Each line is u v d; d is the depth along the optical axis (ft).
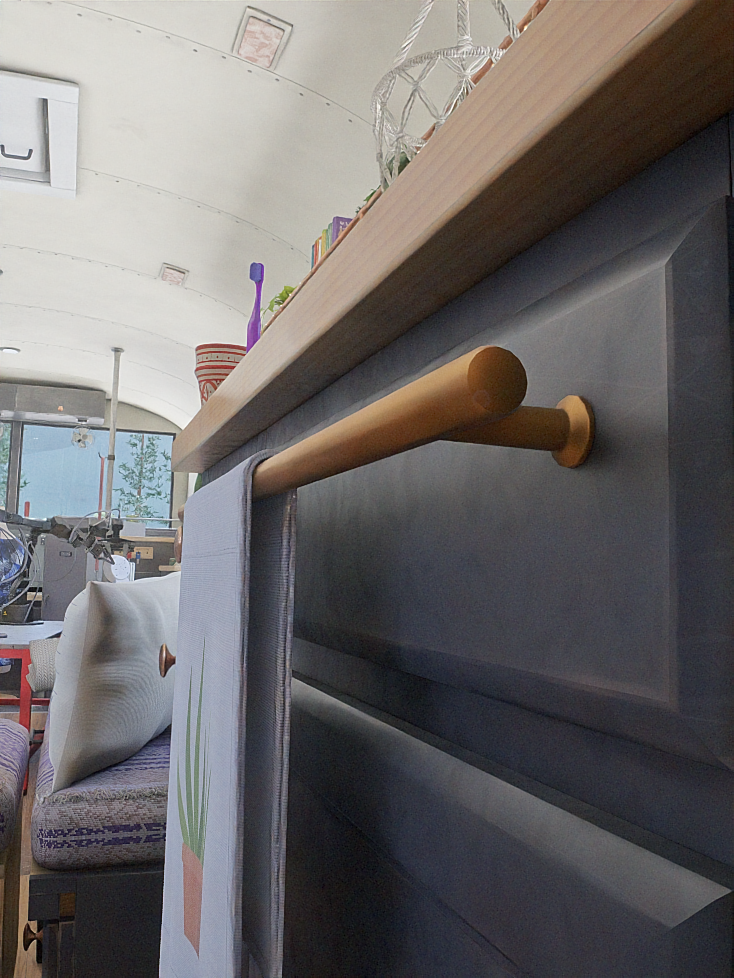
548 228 0.996
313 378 1.813
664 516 0.685
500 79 0.860
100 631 3.595
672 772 0.749
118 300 12.033
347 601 1.451
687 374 0.677
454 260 1.109
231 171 7.727
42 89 6.630
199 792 1.588
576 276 0.946
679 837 0.733
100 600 3.572
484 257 1.095
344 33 5.523
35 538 11.726
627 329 0.746
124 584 3.939
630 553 0.725
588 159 0.825
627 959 0.687
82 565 14.635
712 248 0.670
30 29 5.993
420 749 1.159
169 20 5.757
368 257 1.237
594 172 0.852
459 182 0.945
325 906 1.556
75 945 3.370
